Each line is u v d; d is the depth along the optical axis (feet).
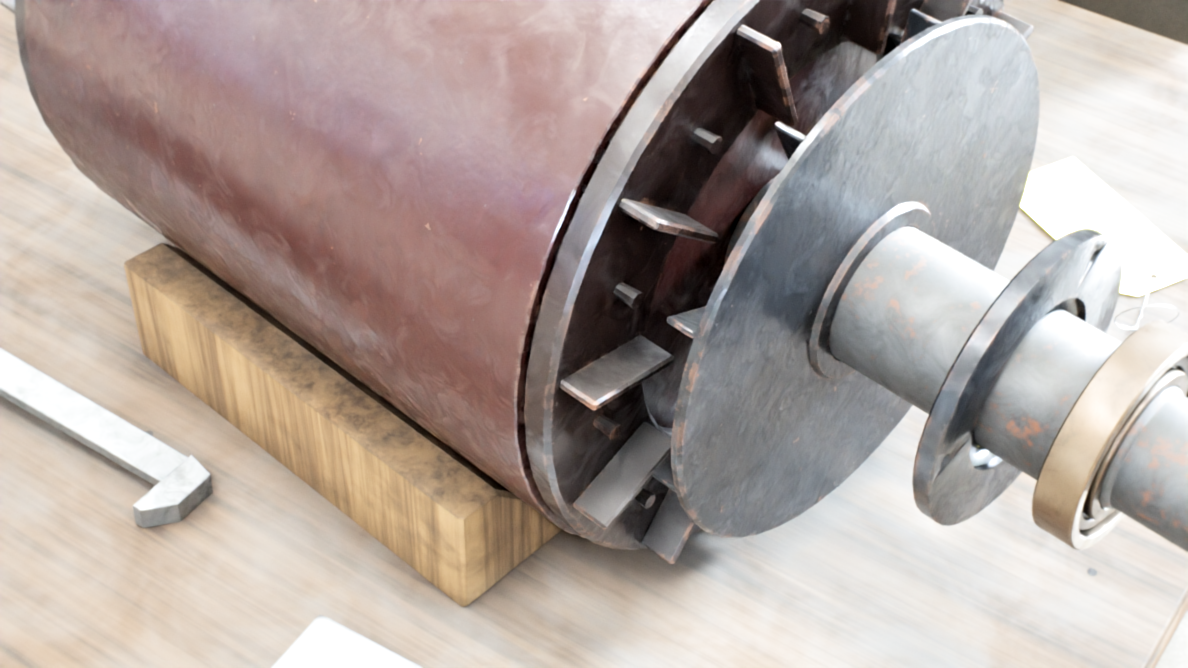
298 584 3.888
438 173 3.198
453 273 3.215
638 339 3.288
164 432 4.201
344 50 3.315
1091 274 3.300
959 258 3.387
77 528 3.991
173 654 3.752
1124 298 4.577
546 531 3.946
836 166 3.140
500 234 3.126
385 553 3.952
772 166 3.508
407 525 3.834
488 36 3.163
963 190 3.608
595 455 3.402
